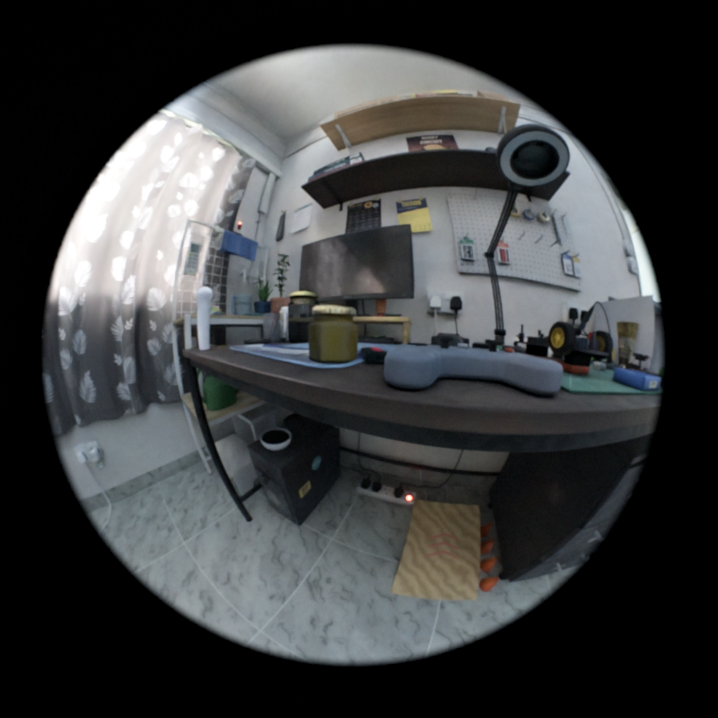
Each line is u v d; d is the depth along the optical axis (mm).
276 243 913
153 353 428
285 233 873
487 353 114
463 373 120
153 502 244
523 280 425
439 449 659
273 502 466
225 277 729
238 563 212
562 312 352
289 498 405
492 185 354
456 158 294
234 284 860
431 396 92
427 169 396
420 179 464
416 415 88
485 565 172
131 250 221
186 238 458
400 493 588
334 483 697
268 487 444
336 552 346
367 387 110
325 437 602
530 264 382
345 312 168
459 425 78
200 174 337
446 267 561
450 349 127
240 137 406
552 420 51
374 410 99
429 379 99
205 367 244
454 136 336
